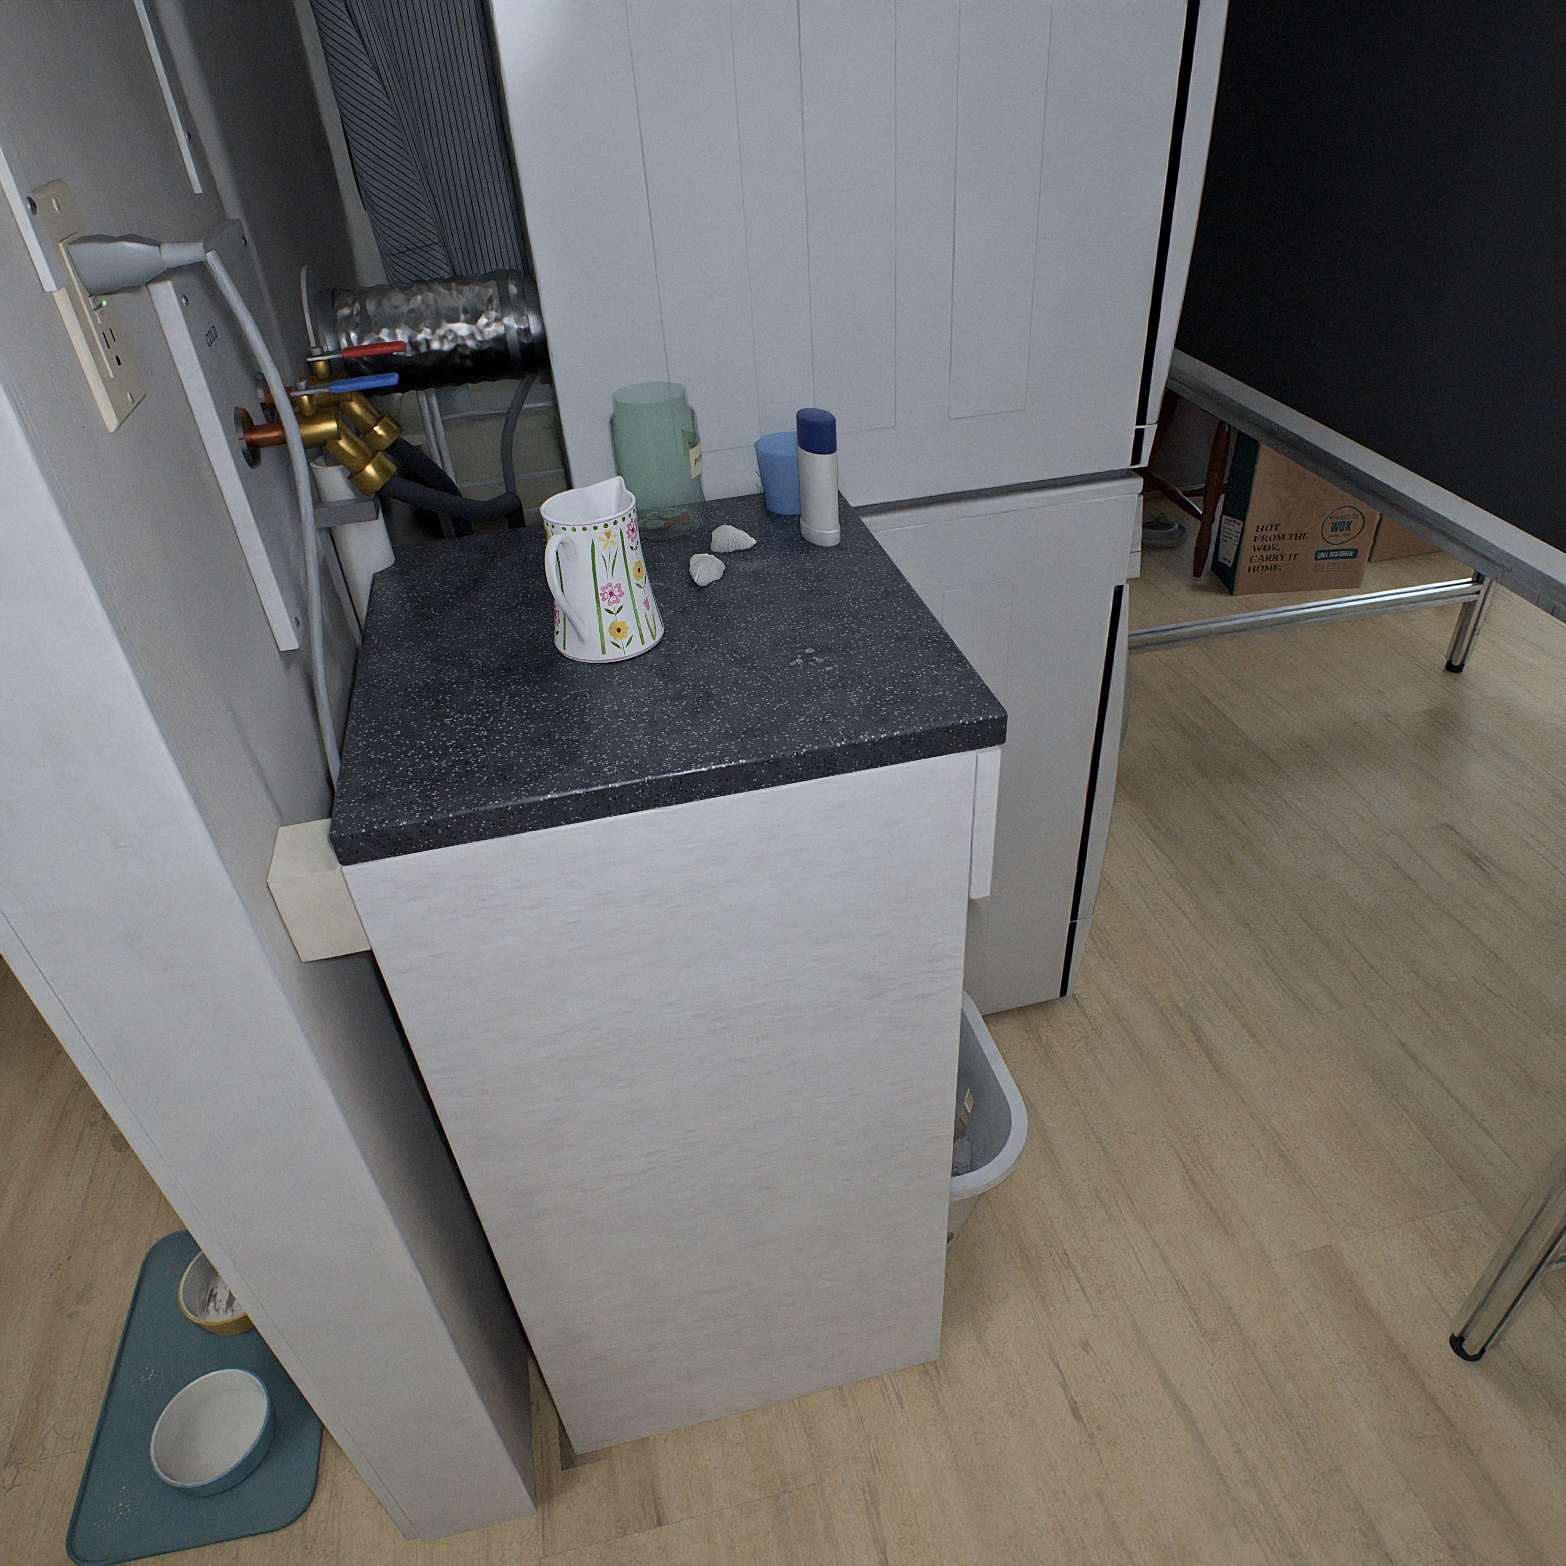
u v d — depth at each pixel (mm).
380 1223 830
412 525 1658
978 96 947
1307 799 2088
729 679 806
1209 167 1305
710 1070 891
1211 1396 1230
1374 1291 1315
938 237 1009
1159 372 1136
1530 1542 1091
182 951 646
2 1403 1292
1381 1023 1645
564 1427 1176
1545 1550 1084
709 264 976
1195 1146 1494
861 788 758
